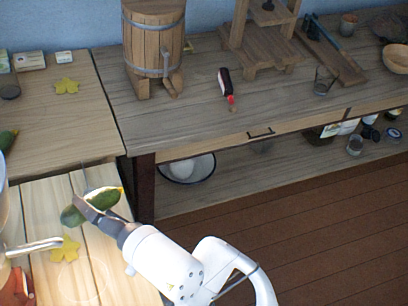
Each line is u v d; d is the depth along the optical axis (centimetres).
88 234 111.2
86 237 110.6
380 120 239.8
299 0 153.8
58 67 158.2
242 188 198.4
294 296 187.2
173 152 150.6
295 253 201.9
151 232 68.6
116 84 154.1
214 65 166.9
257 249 201.8
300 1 154.4
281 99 155.7
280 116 149.8
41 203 116.7
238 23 151.6
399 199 229.7
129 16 128.6
